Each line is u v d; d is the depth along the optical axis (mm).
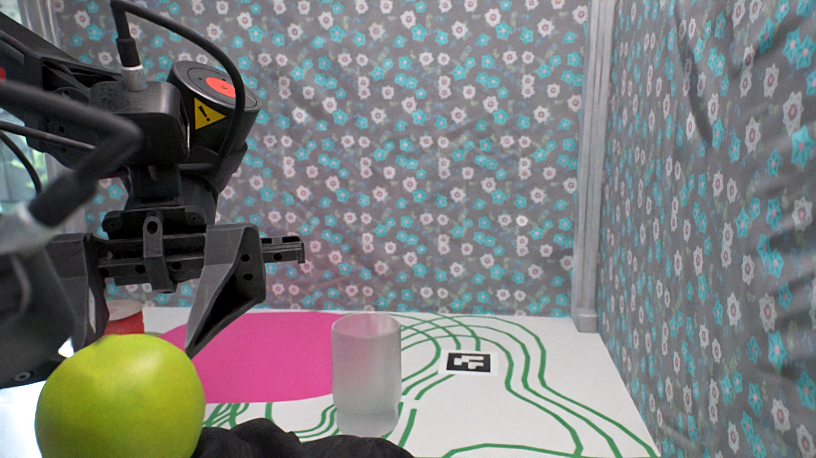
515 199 924
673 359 558
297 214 964
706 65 491
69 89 454
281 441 534
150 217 380
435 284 964
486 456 594
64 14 937
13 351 171
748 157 412
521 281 949
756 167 401
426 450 604
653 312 619
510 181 919
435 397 706
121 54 349
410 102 911
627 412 676
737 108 431
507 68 887
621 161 764
